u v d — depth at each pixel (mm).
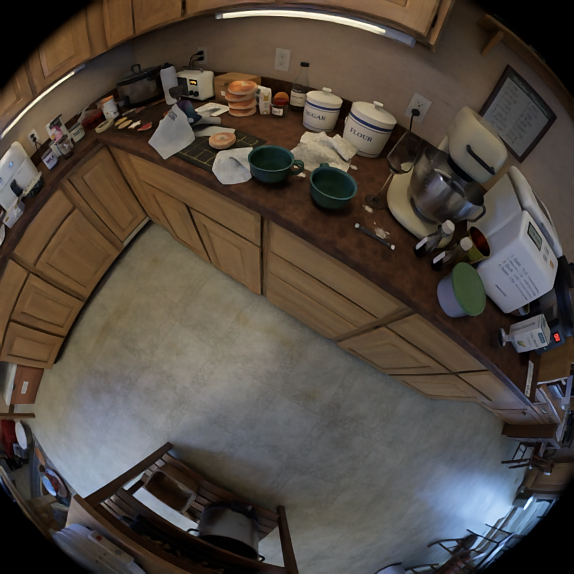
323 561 649
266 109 633
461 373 600
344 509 894
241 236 743
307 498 928
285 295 968
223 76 586
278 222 512
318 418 1139
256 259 814
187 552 276
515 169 312
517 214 301
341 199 432
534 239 269
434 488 926
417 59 316
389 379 1252
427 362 686
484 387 547
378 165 604
